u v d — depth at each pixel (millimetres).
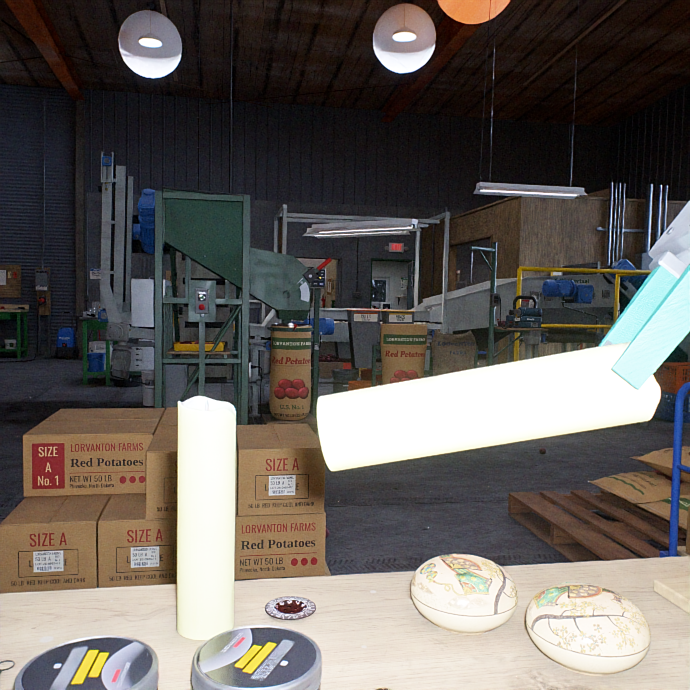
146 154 13361
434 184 14463
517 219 9886
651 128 13669
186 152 13484
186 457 586
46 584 2410
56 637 594
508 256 10182
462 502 4021
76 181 12970
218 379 6477
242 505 2517
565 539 3306
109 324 6375
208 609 592
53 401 7529
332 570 2967
